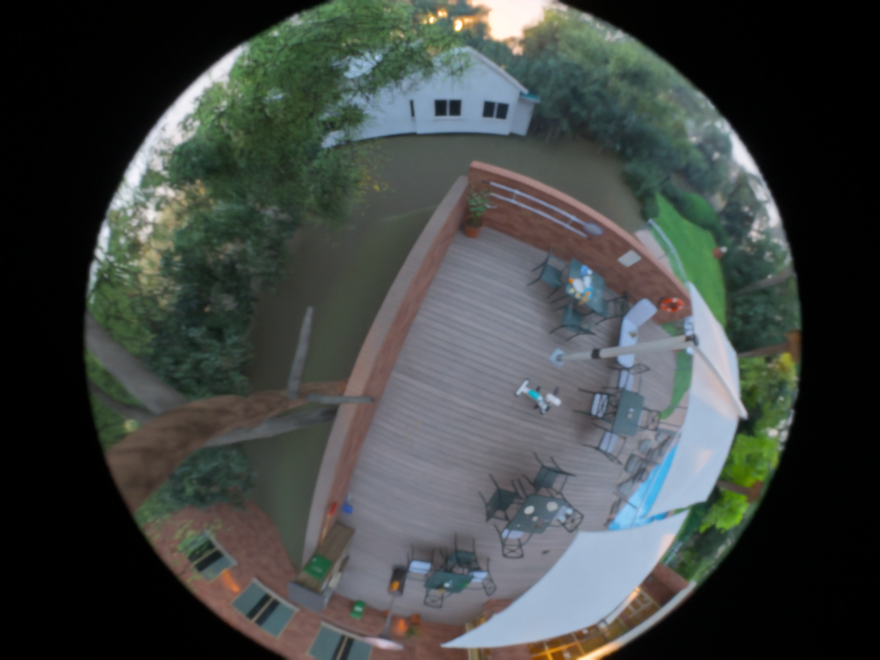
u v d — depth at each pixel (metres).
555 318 3.455
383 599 2.137
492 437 3.103
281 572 1.894
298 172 2.223
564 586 0.505
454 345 3.382
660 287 2.473
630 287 3.108
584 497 2.769
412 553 2.398
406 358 3.352
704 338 0.836
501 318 3.458
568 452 2.999
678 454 0.719
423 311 3.488
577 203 2.300
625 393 2.480
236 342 2.726
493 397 3.225
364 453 3.058
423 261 2.573
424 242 2.570
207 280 2.807
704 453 0.557
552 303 3.507
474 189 2.905
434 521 2.793
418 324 3.449
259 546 2.296
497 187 2.670
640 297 3.136
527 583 2.252
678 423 2.940
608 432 2.606
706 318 0.847
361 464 3.018
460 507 2.854
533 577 2.301
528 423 3.132
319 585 1.052
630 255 2.422
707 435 0.599
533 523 2.132
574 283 2.802
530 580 2.277
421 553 2.608
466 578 1.889
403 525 2.770
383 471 2.996
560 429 3.091
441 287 3.564
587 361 3.304
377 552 2.585
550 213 2.698
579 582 0.477
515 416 3.160
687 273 3.520
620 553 0.527
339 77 0.761
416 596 2.223
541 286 3.568
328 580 1.507
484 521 2.777
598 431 3.045
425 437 3.117
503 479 2.951
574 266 2.900
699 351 0.765
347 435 2.177
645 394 3.128
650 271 2.370
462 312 3.480
